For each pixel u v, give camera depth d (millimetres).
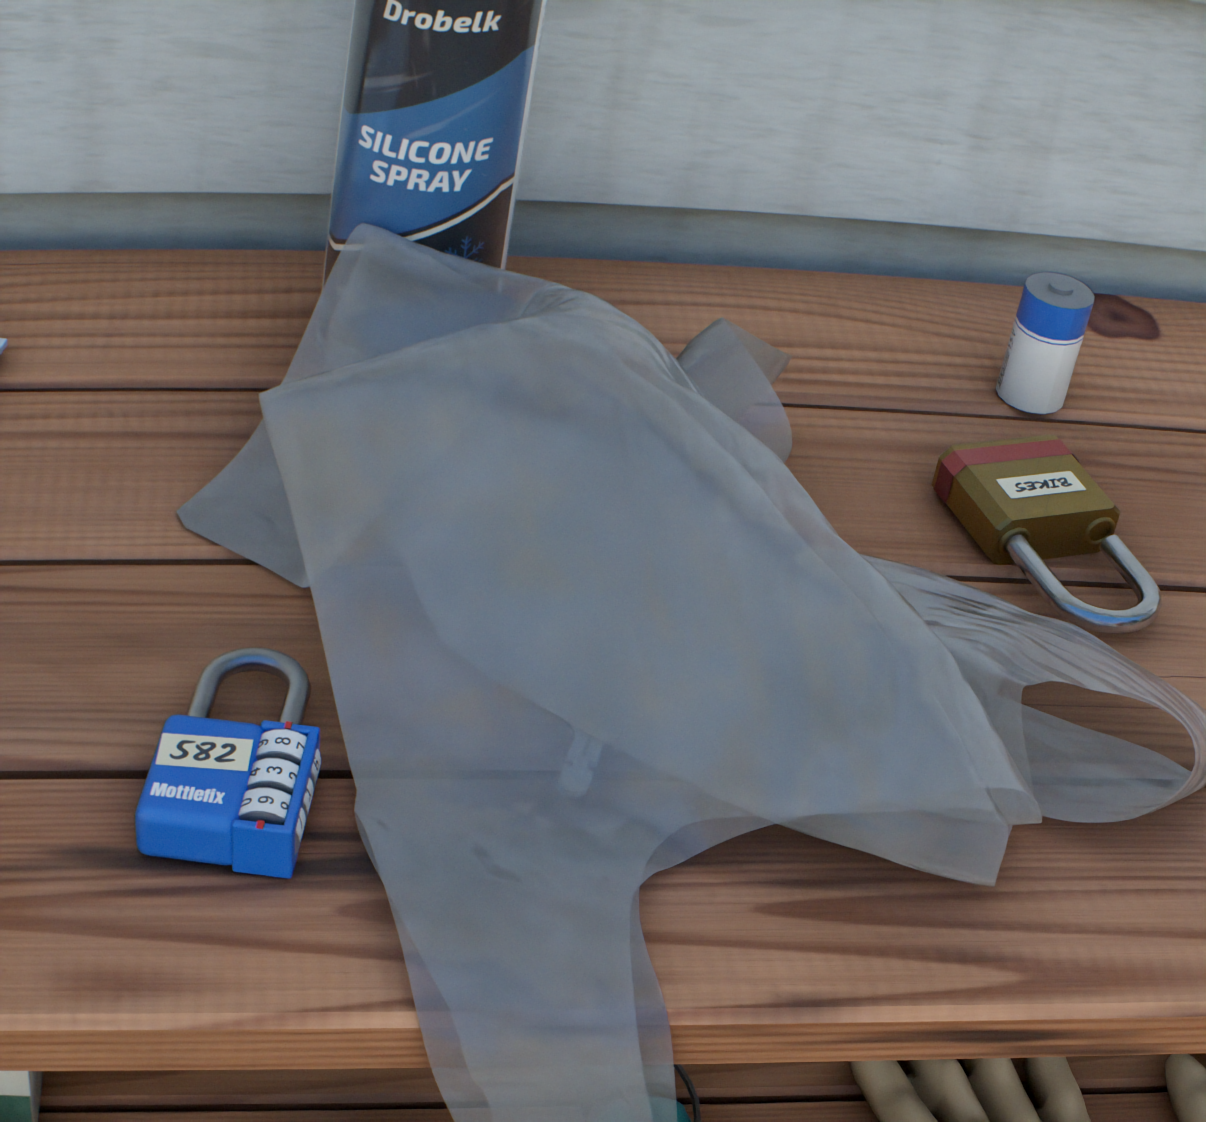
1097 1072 1197
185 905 638
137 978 617
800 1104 1143
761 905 684
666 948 665
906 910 695
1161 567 841
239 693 700
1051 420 900
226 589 732
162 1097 1064
